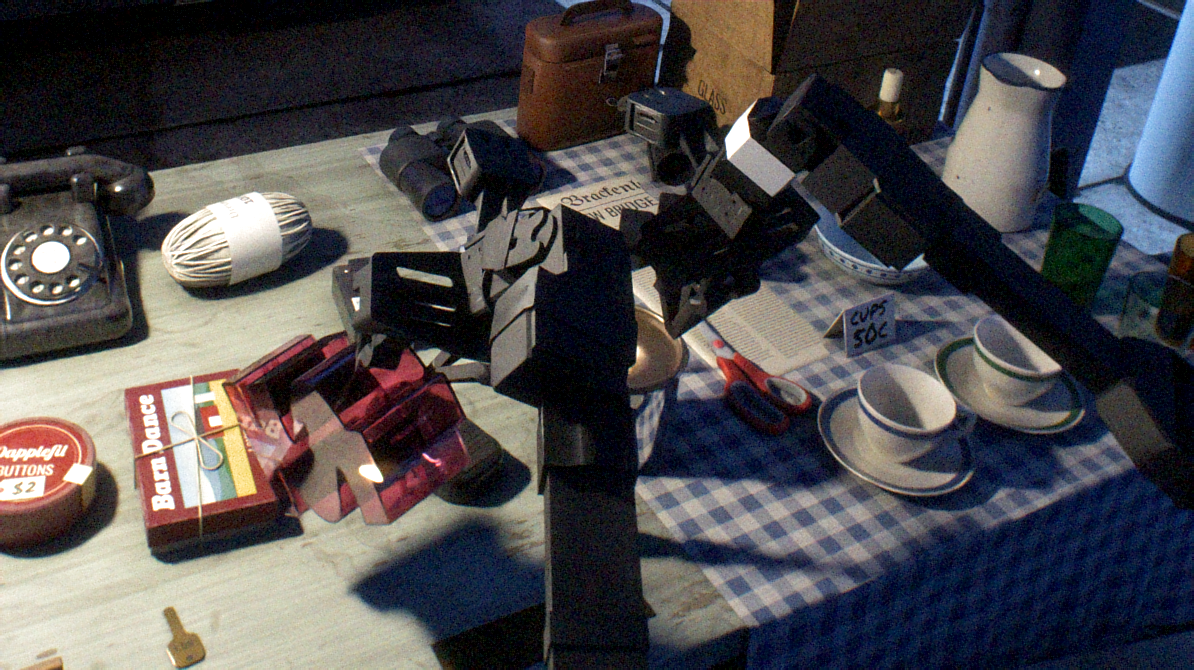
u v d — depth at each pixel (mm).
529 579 1001
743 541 1053
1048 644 1233
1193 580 1304
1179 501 741
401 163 1459
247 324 1248
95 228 1239
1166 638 1115
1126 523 1212
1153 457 738
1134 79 3728
